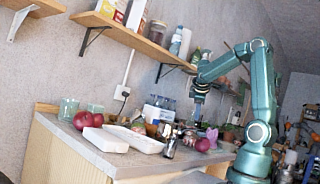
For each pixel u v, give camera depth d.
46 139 0.781
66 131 0.715
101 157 0.562
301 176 4.585
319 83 5.173
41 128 0.826
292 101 5.553
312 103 5.201
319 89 5.146
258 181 0.461
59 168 0.687
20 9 0.736
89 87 1.130
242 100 2.797
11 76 0.824
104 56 1.165
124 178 0.542
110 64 1.204
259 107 0.507
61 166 0.680
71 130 0.750
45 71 0.938
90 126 0.786
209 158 0.920
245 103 3.071
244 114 3.125
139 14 1.059
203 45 1.900
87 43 1.074
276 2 2.792
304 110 5.304
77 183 0.609
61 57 0.985
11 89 0.834
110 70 1.211
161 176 0.711
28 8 0.682
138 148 0.742
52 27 0.922
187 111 1.893
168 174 0.743
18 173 0.900
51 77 0.966
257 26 2.905
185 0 1.603
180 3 1.564
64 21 0.959
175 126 0.954
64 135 0.693
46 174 0.738
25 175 0.863
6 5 0.717
